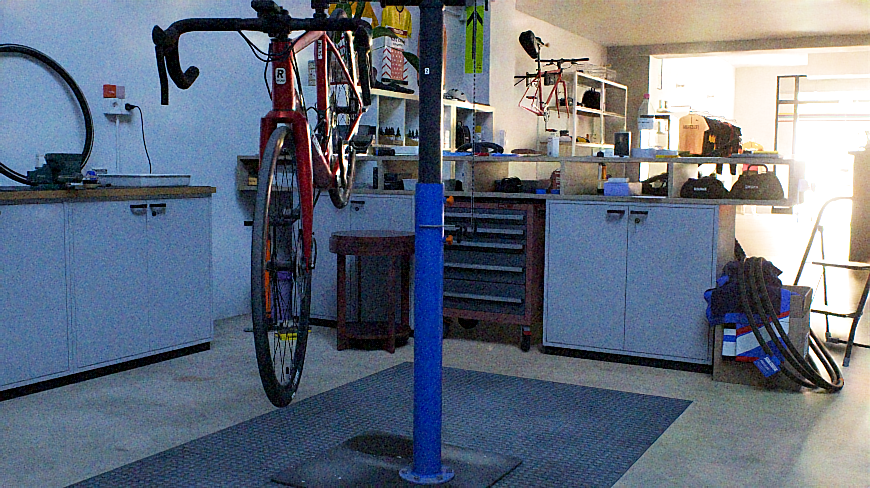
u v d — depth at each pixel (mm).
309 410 3301
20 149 4010
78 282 3617
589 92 10200
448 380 3795
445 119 6749
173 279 4094
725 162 3834
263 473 2614
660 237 4009
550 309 4309
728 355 3766
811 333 4060
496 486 2534
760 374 3732
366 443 2882
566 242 4240
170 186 4140
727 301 3735
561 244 4254
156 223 3981
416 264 2510
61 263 3537
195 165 5017
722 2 8257
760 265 3757
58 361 3549
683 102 14770
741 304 3711
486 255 4480
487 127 7420
